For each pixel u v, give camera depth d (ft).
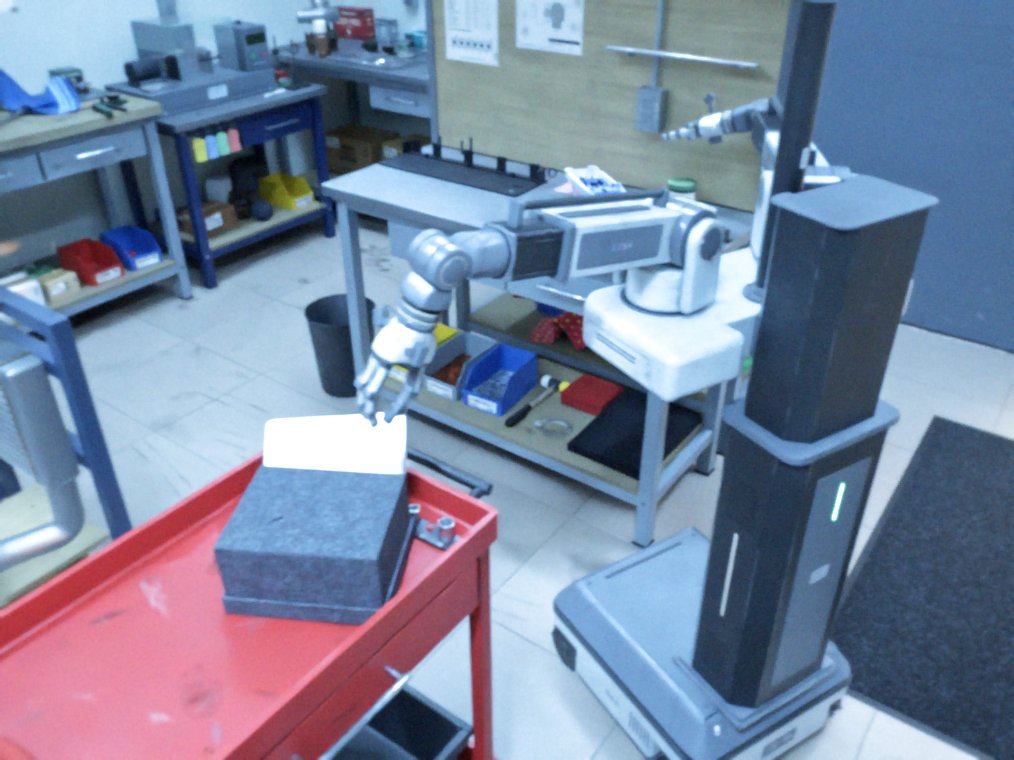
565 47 8.441
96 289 11.997
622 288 5.094
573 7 8.206
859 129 11.536
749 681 5.599
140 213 13.890
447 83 9.505
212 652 3.990
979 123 10.665
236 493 4.940
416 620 4.223
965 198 11.124
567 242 4.015
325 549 3.952
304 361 11.547
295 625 4.128
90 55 12.736
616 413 9.026
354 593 4.022
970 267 11.448
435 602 4.323
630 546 8.413
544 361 10.214
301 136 16.463
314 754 3.849
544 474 9.403
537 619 7.613
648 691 6.086
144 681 3.851
